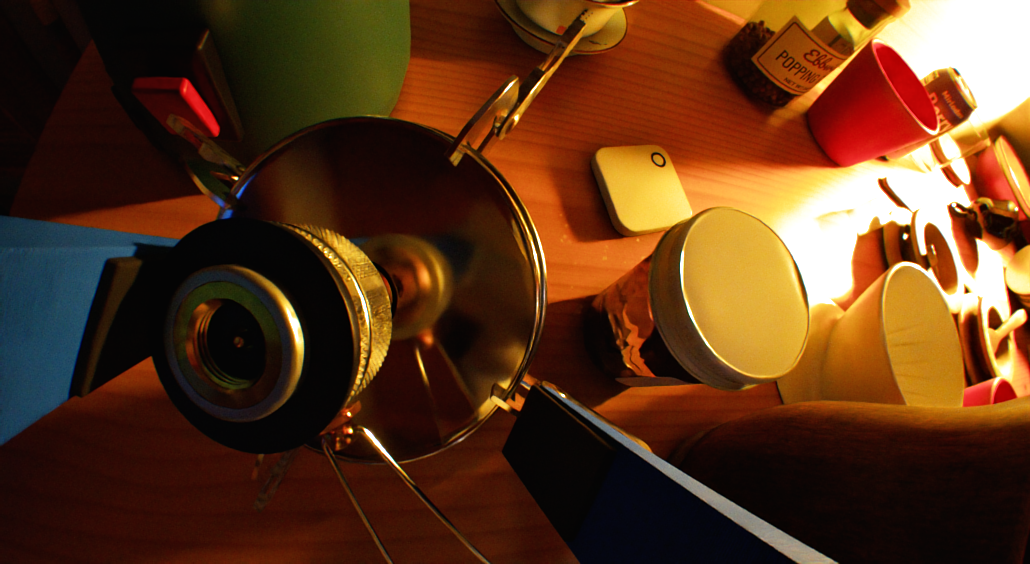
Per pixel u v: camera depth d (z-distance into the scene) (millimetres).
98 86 190
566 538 61
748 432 170
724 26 385
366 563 169
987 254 469
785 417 163
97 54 195
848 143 339
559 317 233
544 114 274
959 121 323
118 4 96
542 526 196
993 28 332
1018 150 540
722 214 158
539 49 289
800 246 313
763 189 319
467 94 261
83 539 130
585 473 64
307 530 166
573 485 65
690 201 289
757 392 258
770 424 165
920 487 93
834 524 110
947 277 348
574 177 265
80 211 171
